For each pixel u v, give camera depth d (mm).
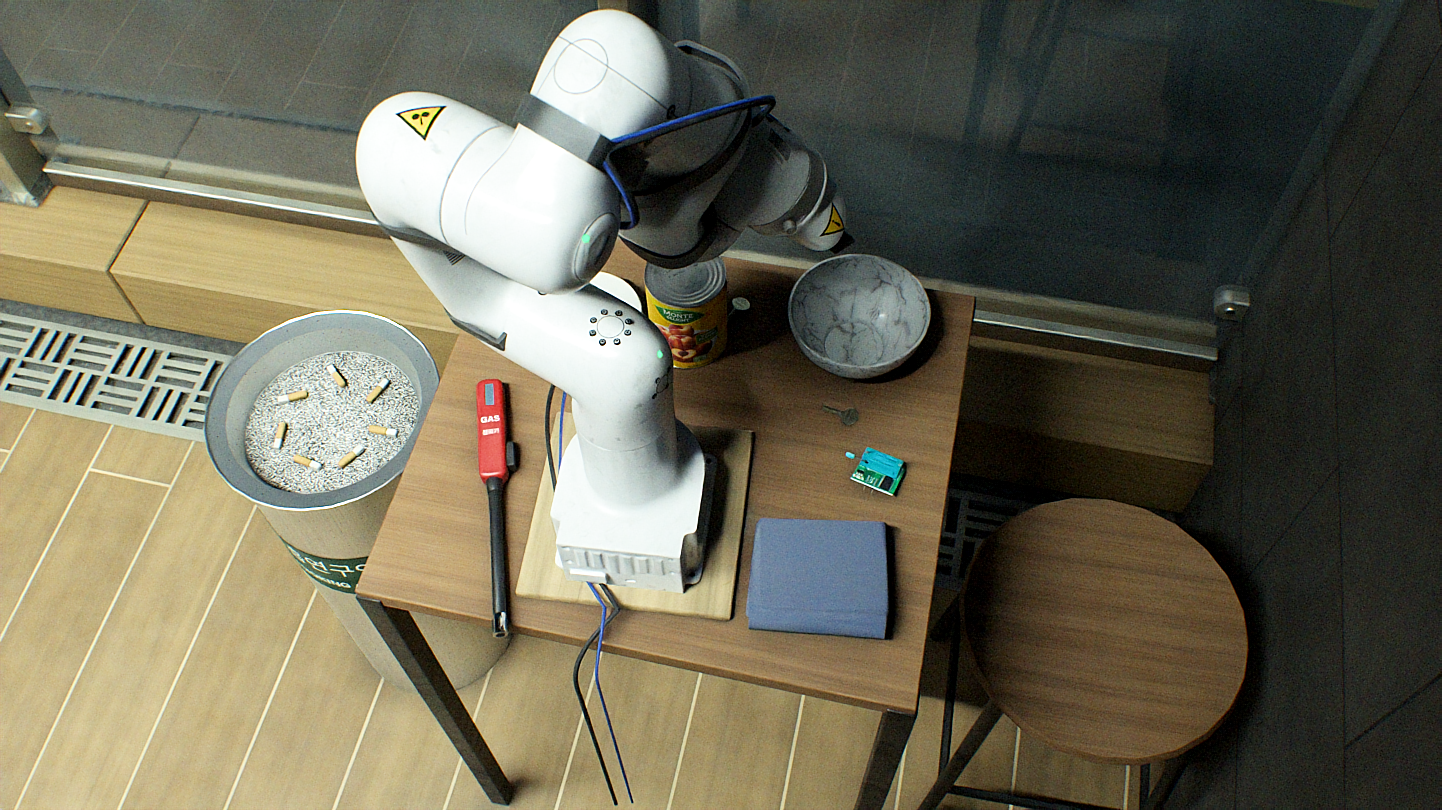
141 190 2069
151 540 1950
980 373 1837
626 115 687
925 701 1761
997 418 1795
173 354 2146
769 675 1044
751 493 1136
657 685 1790
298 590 1894
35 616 1889
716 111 723
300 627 1862
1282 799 1235
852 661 1048
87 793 1741
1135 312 1975
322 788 1733
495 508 1122
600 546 1021
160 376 2130
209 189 2037
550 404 1082
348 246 2018
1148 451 1757
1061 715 1288
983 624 1344
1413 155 1191
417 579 1105
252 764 1755
